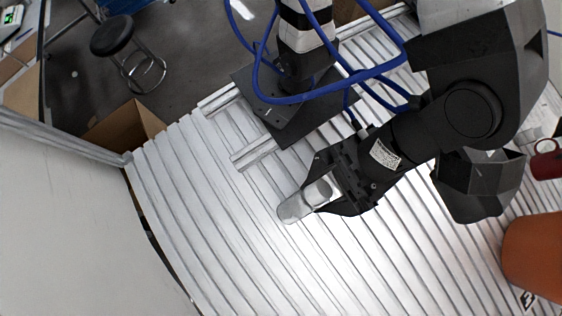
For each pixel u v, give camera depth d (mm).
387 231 402
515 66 66
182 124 446
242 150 400
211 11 1683
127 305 221
